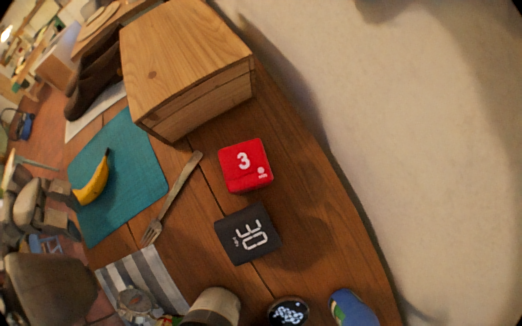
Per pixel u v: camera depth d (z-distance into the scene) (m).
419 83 0.099
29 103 1.535
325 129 0.296
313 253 0.265
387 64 0.119
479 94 0.051
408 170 0.157
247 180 0.227
